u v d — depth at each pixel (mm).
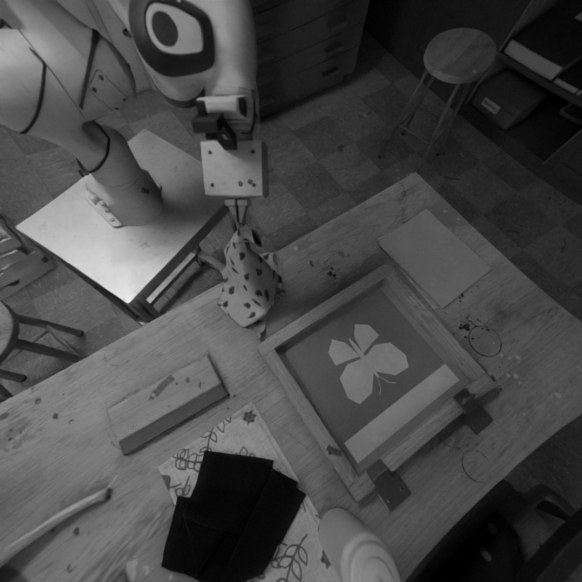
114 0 558
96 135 726
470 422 767
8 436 723
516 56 1998
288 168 2145
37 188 1984
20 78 595
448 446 747
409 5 2307
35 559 655
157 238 921
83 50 616
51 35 600
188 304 852
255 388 776
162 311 1722
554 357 841
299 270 906
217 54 502
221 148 555
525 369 825
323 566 654
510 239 1999
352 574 461
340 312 856
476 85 2182
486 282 916
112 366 782
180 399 741
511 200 2115
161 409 731
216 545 643
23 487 691
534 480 1502
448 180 2161
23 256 1603
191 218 952
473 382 774
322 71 2220
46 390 757
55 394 754
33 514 676
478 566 757
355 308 863
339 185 2108
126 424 717
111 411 726
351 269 914
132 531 664
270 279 811
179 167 1023
